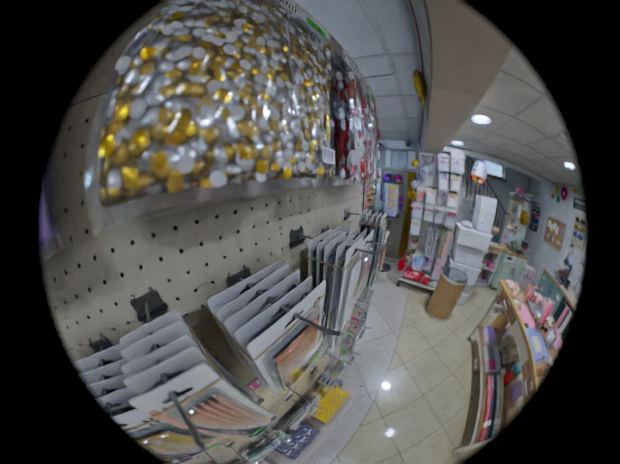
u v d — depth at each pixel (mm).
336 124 254
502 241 1583
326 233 267
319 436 446
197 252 143
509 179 1612
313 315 181
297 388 444
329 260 234
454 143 1698
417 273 2179
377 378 1001
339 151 256
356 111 237
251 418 82
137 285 83
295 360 155
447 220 1770
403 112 1269
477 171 1269
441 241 1862
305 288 186
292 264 290
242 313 132
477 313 1328
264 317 132
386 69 629
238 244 189
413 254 2213
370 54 512
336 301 249
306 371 470
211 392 54
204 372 53
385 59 524
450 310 1413
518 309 388
